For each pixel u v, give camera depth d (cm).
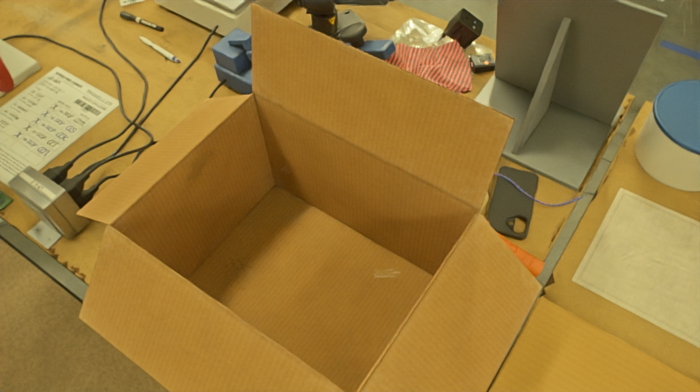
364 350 87.6
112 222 73.6
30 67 125.2
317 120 81.7
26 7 141.0
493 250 73.6
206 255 97.5
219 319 66.4
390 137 75.2
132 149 113.1
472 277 71.0
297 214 102.5
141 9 139.4
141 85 123.7
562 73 104.7
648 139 103.5
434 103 68.1
